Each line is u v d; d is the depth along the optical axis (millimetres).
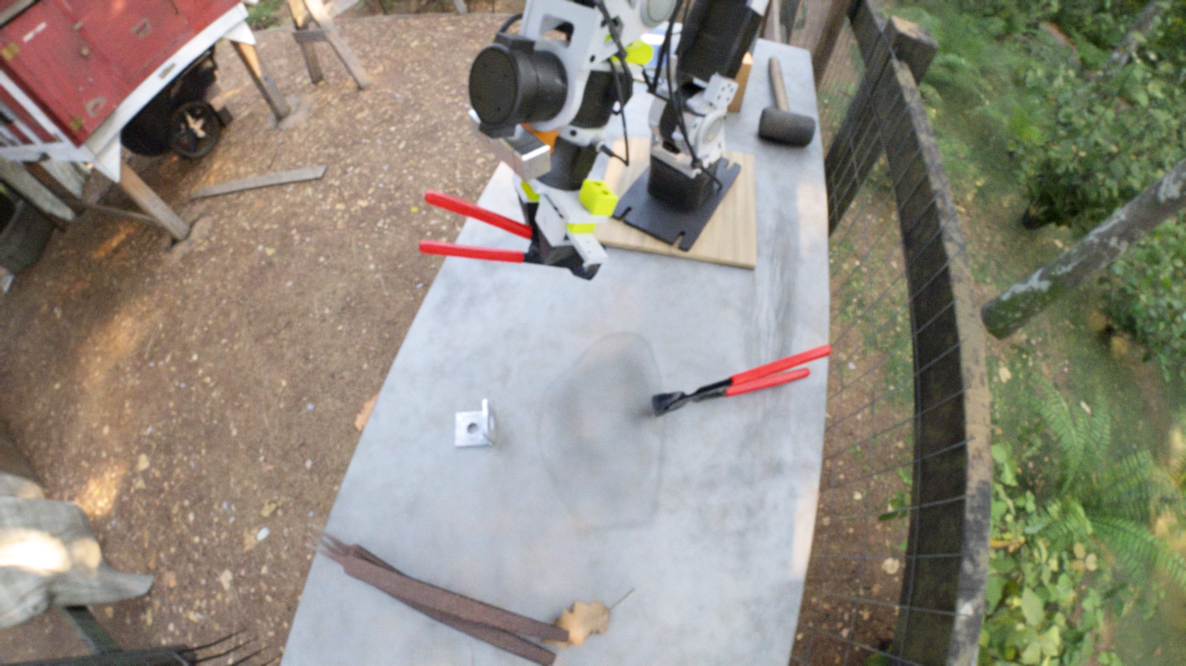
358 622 380
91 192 2181
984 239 1713
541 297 564
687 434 479
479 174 1878
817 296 560
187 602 1020
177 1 1238
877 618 1037
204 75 1948
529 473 462
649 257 591
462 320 550
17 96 753
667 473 460
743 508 439
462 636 380
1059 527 885
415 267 1646
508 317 551
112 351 1491
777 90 744
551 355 526
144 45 1183
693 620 387
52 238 1978
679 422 486
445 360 524
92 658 593
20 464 1107
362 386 1417
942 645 248
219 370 1442
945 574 281
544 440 478
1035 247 1686
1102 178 1343
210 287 1643
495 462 467
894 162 557
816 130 731
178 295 1632
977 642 236
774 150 699
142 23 1125
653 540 427
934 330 403
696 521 435
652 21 281
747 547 420
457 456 470
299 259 1692
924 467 365
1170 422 1203
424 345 534
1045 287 1181
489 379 512
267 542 1153
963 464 307
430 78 2316
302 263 1680
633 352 526
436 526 433
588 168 368
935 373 386
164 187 2058
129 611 963
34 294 1714
